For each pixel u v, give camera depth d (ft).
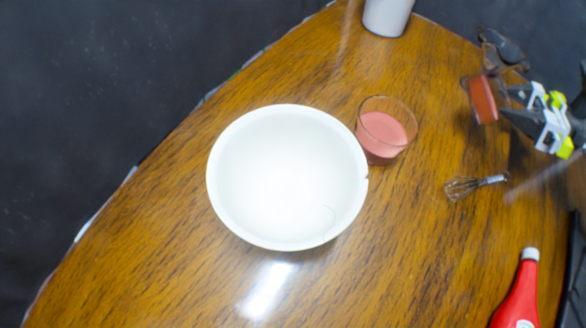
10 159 0.465
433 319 0.718
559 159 1.066
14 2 0.287
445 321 0.708
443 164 1.047
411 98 1.254
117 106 0.797
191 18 0.876
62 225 0.764
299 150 0.962
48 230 0.697
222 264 0.844
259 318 0.751
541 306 0.655
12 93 0.400
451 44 1.593
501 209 0.922
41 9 0.369
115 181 0.949
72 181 0.736
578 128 0.585
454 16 1.576
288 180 0.974
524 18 1.140
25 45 0.384
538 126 0.648
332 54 1.425
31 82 0.451
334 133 0.827
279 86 1.278
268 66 1.361
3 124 0.406
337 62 1.386
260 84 1.286
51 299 0.699
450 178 1.010
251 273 0.830
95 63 0.623
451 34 1.682
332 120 0.817
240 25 1.151
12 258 0.536
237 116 1.177
